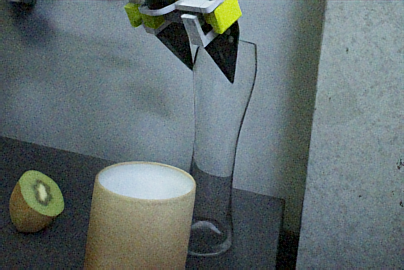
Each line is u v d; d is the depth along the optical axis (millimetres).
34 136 748
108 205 298
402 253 561
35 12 764
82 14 757
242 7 734
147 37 744
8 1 770
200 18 394
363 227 568
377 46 584
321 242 571
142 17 443
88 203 529
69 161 652
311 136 583
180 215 314
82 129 742
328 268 568
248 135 718
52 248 421
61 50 755
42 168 608
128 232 294
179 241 316
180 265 321
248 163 714
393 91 578
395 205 567
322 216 573
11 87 758
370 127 577
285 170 709
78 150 739
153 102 735
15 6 768
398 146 572
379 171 571
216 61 430
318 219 573
